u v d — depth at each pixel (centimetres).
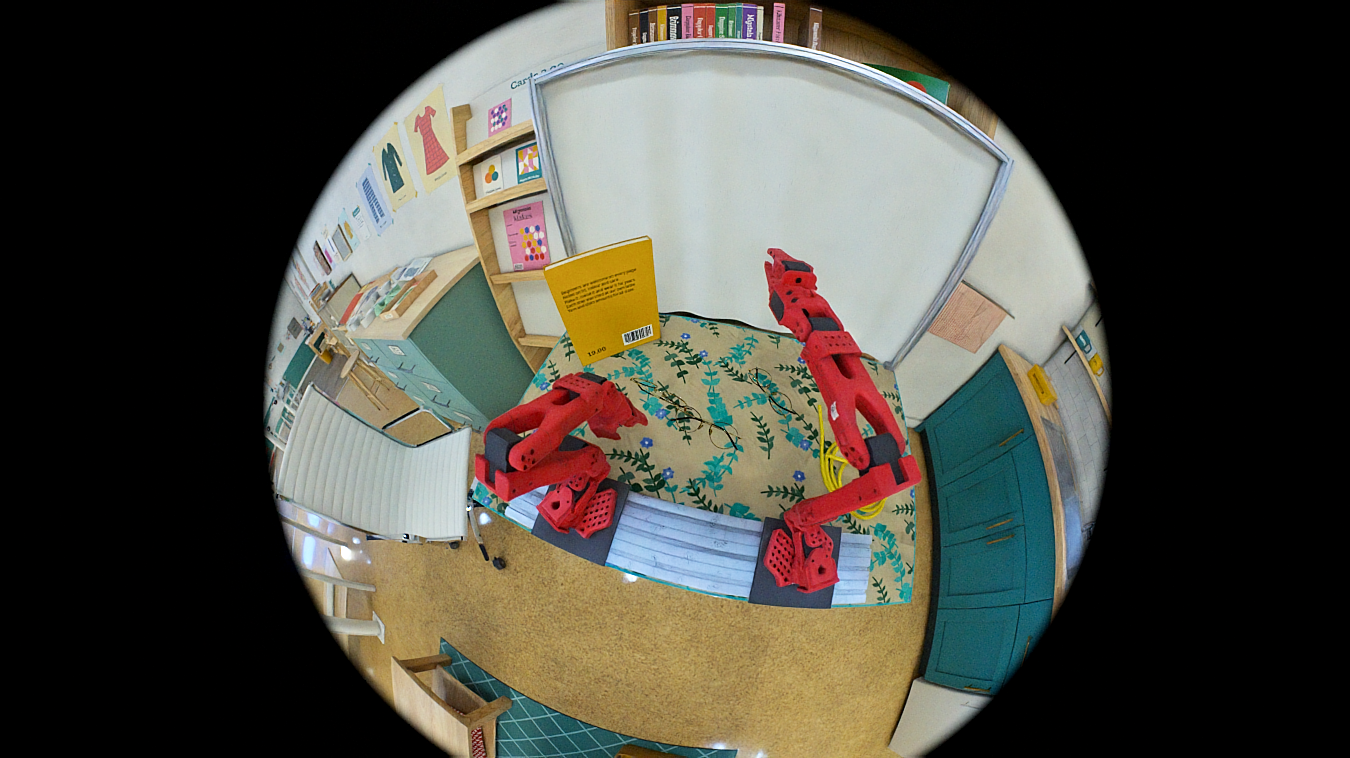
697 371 57.9
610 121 28.8
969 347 75.5
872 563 35.2
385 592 67.8
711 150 32.3
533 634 82.5
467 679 55.2
